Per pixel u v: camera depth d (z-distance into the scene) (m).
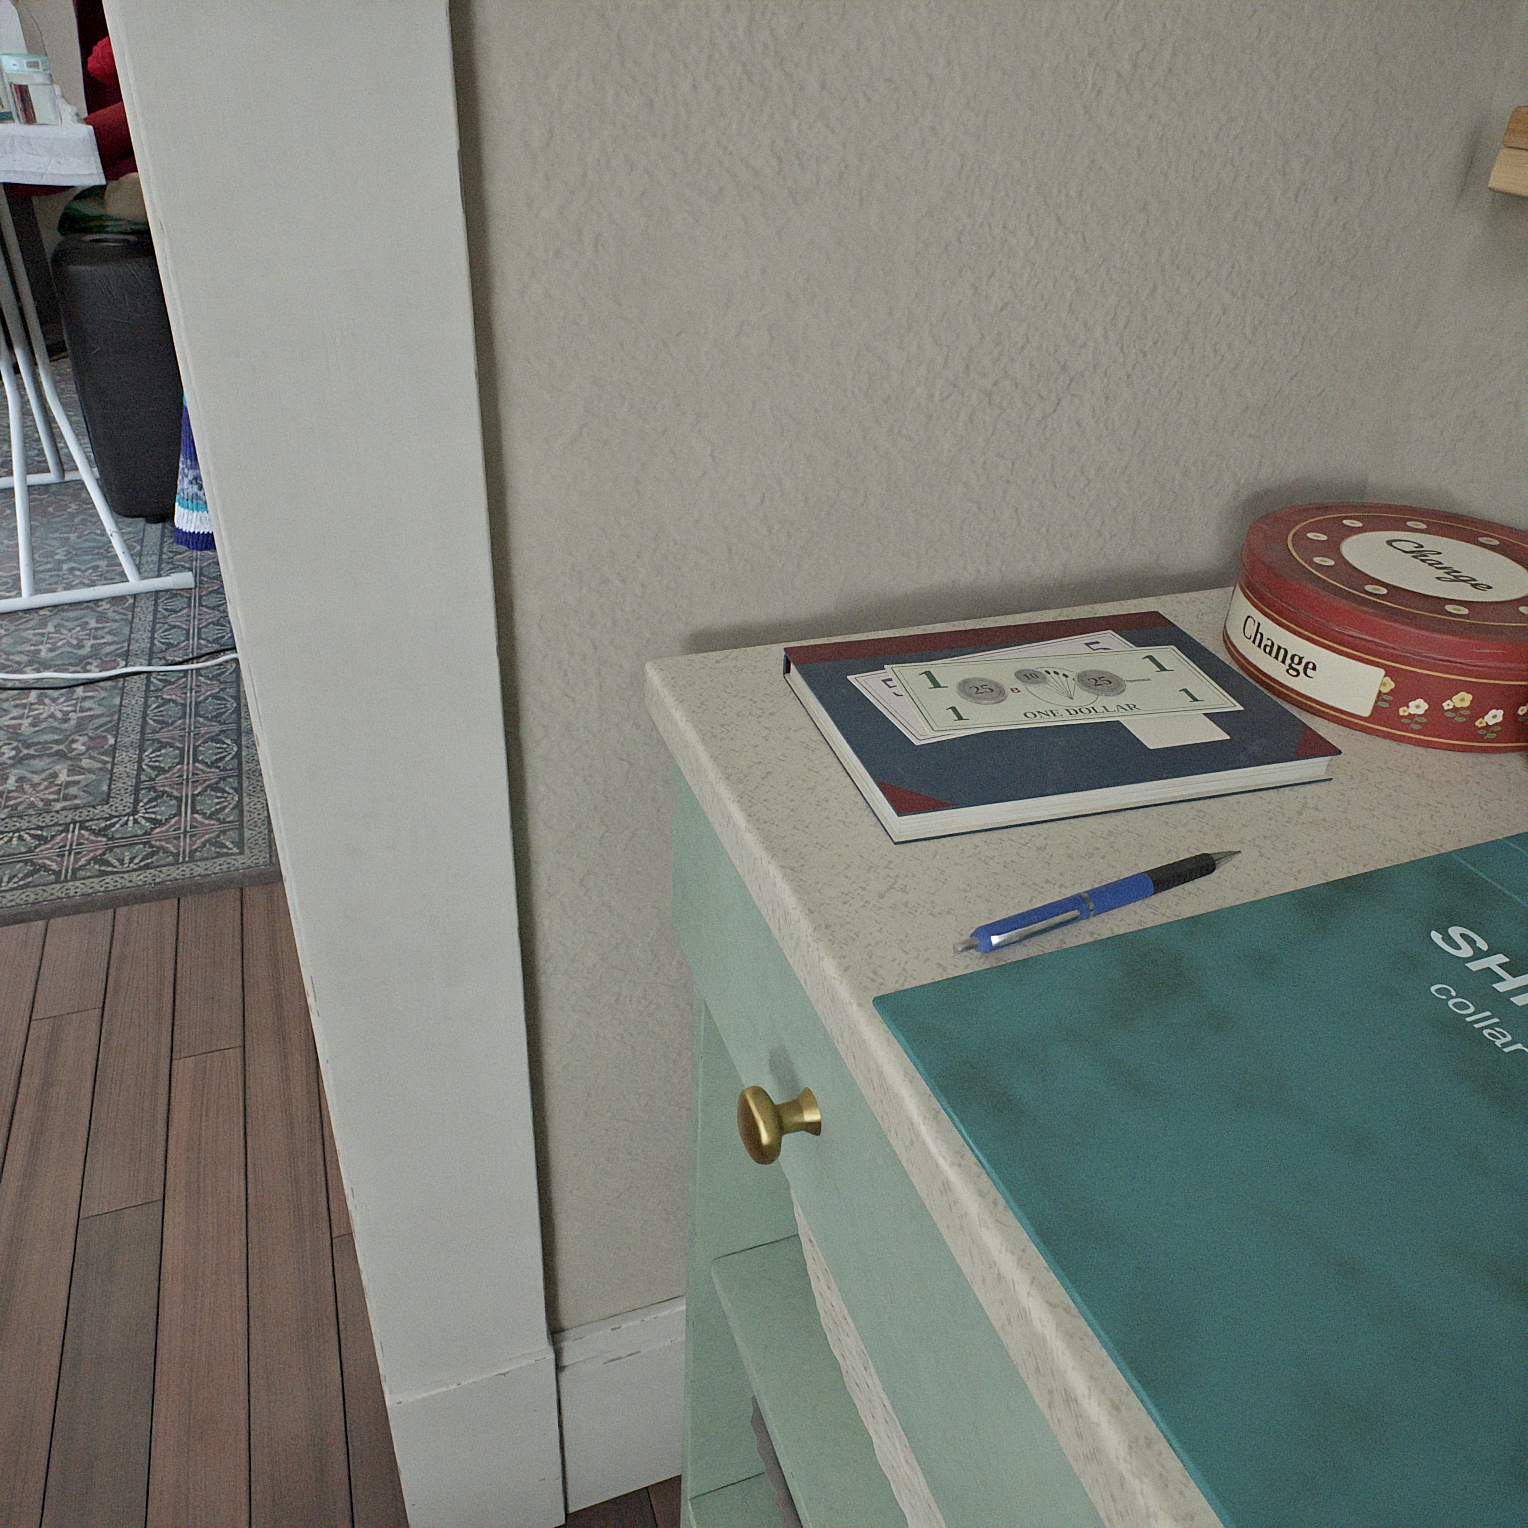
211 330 0.516
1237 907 0.471
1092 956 0.443
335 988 0.712
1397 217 0.715
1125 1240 0.342
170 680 2.297
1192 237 0.675
